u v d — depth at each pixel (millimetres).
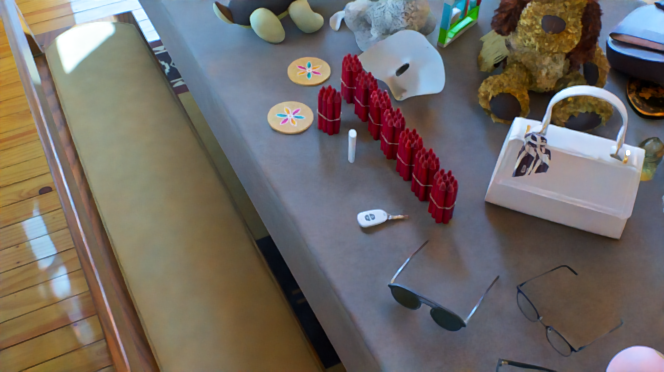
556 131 1242
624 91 1585
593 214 1269
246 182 1616
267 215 1533
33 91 1437
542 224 1331
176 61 1919
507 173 1262
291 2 1640
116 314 1136
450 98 1563
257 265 1589
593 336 1174
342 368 1961
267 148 1450
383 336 1166
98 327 2046
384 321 1188
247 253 1609
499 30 1479
